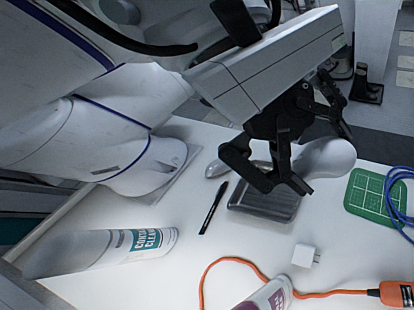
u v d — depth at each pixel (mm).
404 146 1438
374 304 332
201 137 612
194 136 616
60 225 456
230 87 61
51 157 319
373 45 1531
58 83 126
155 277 377
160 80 449
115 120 385
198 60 102
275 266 377
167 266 388
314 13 91
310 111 167
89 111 359
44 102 128
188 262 390
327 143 192
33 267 247
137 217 457
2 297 227
